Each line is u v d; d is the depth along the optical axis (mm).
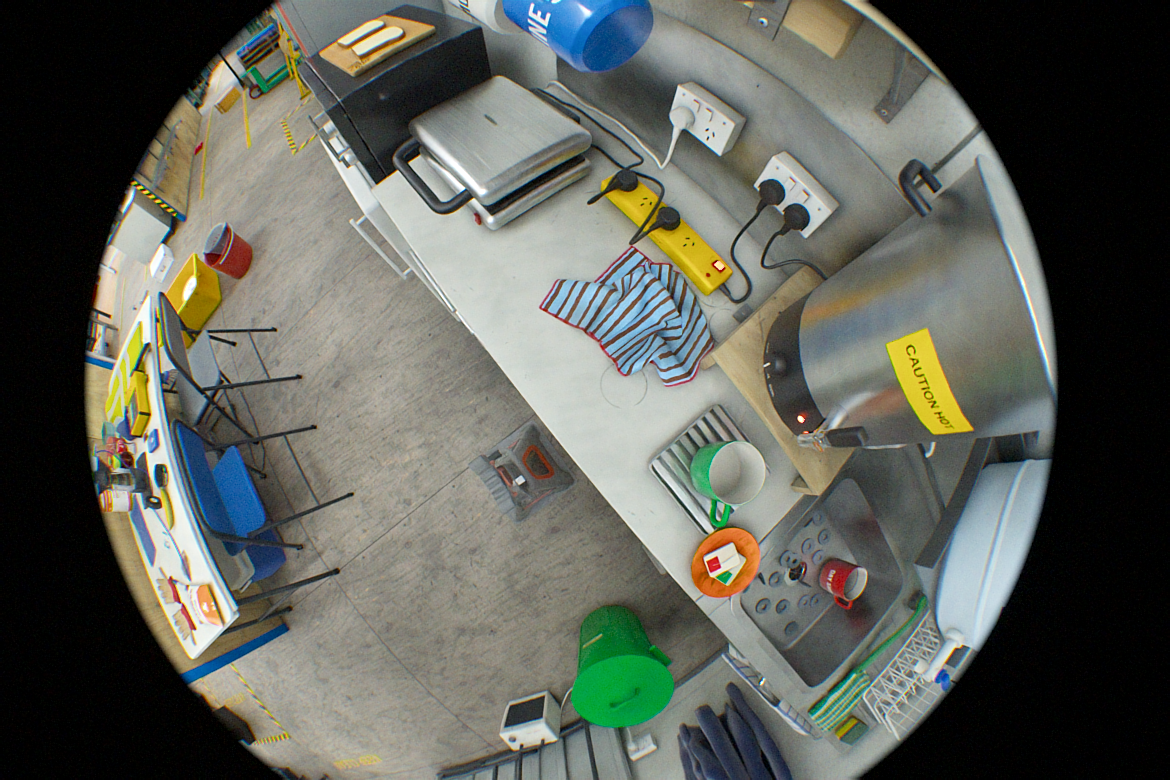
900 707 364
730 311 553
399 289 1528
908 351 199
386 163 624
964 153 149
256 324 1517
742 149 447
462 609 1284
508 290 560
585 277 563
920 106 162
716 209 589
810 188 370
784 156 378
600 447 517
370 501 1363
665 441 518
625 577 1311
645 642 988
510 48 657
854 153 290
